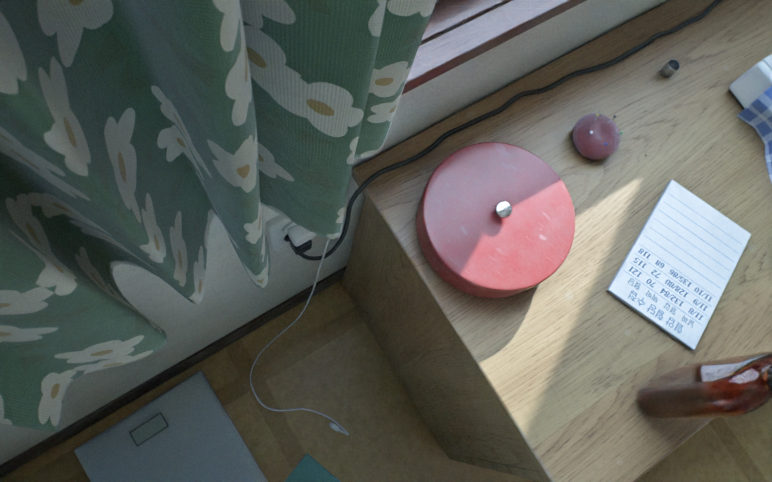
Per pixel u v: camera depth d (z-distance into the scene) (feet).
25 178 1.116
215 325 3.883
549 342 2.513
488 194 2.453
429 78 1.982
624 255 2.663
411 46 1.303
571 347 2.519
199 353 4.281
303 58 0.978
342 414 4.608
